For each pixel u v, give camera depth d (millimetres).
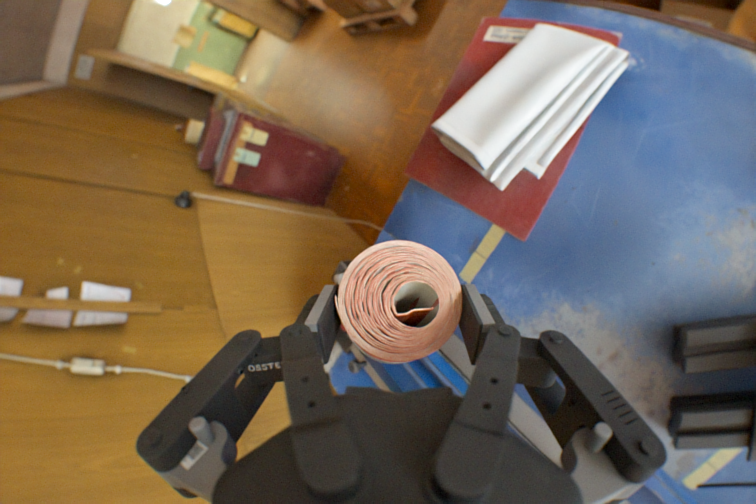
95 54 1178
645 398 172
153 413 344
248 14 2336
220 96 1719
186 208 996
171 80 2295
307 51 2464
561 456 53
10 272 299
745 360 92
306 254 1129
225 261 837
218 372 72
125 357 391
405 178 1378
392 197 1429
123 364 377
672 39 150
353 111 1746
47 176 581
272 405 496
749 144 109
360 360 421
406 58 1443
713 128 136
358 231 1590
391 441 54
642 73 184
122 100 1995
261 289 809
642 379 179
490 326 96
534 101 226
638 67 186
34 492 117
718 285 136
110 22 1464
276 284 866
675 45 149
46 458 161
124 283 528
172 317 547
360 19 1601
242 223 1108
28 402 192
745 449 83
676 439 121
